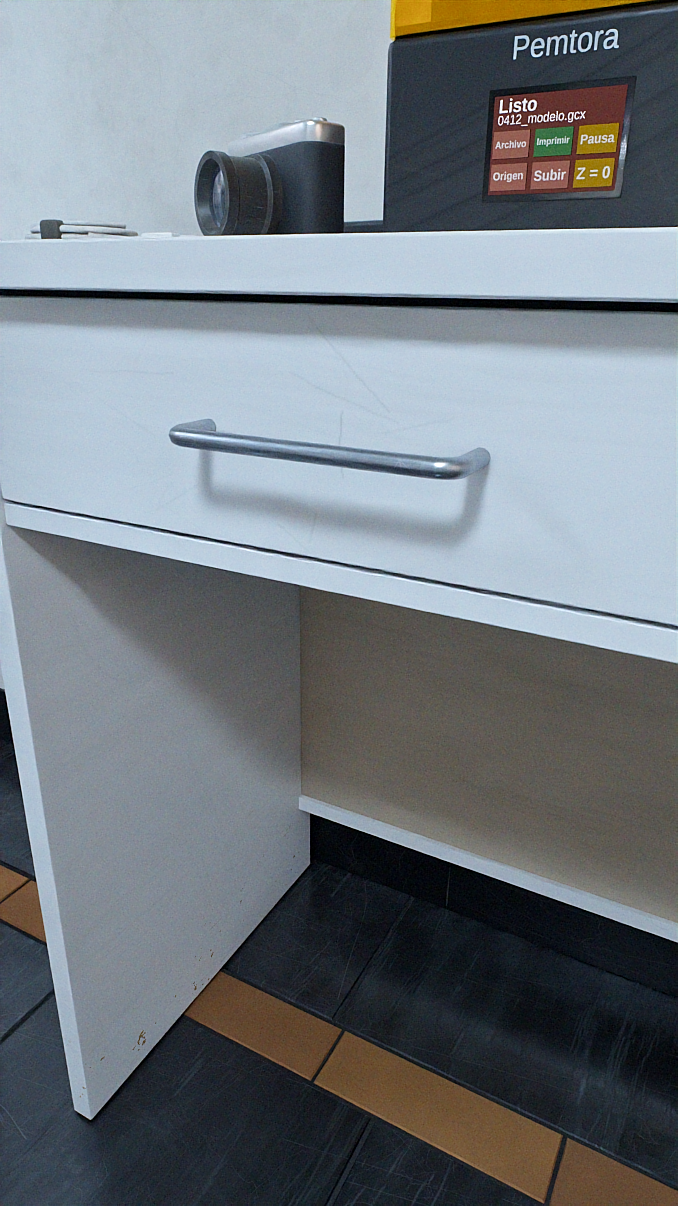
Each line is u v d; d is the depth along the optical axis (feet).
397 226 1.699
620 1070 2.771
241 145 1.944
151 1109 2.614
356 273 1.154
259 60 2.673
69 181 3.202
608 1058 2.814
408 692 3.031
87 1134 2.534
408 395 1.247
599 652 2.613
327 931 3.349
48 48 3.048
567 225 1.543
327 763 3.348
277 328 1.318
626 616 1.226
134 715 2.366
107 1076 2.593
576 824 2.867
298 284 1.203
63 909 2.249
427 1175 2.432
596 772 2.761
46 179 3.254
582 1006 3.017
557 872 2.974
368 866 3.612
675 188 1.438
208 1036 2.872
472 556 1.284
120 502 1.619
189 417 1.465
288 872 3.523
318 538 1.416
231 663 2.785
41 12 3.011
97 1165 2.445
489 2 1.522
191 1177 2.416
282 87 2.665
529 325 1.125
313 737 3.338
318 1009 2.986
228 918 3.115
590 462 1.147
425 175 1.638
